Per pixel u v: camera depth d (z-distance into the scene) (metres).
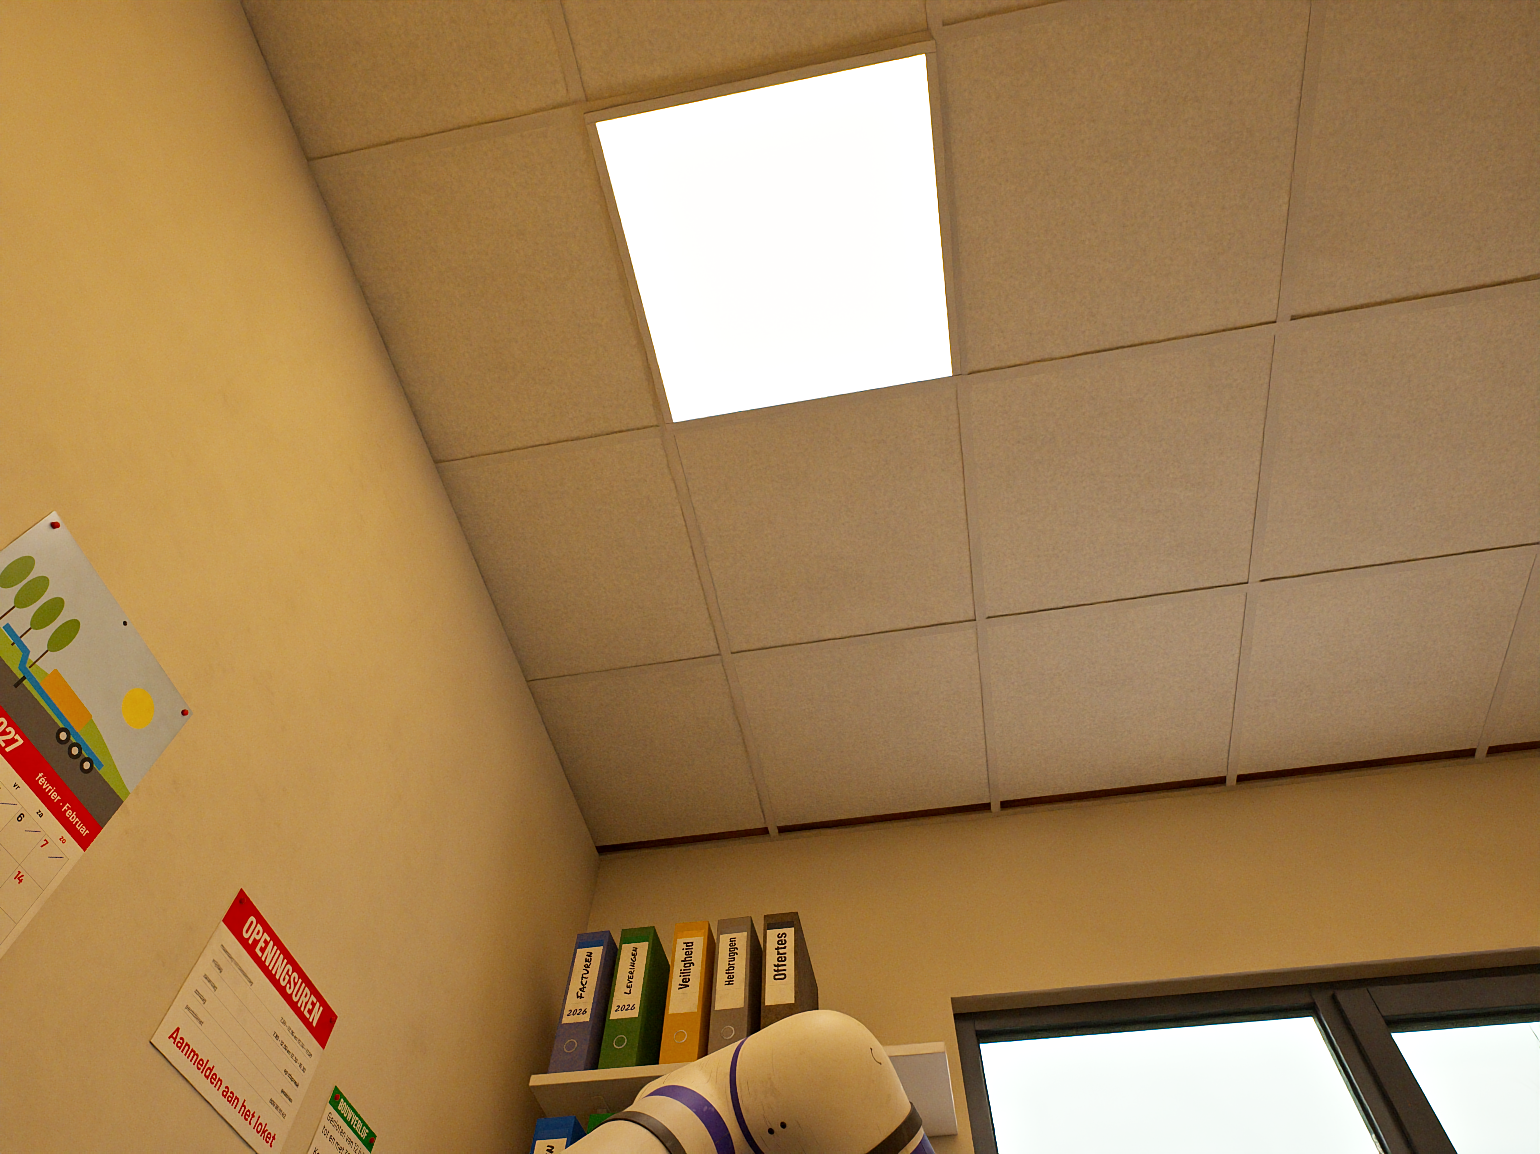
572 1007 1.948
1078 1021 2.091
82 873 1.012
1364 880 2.173
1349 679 2.246
